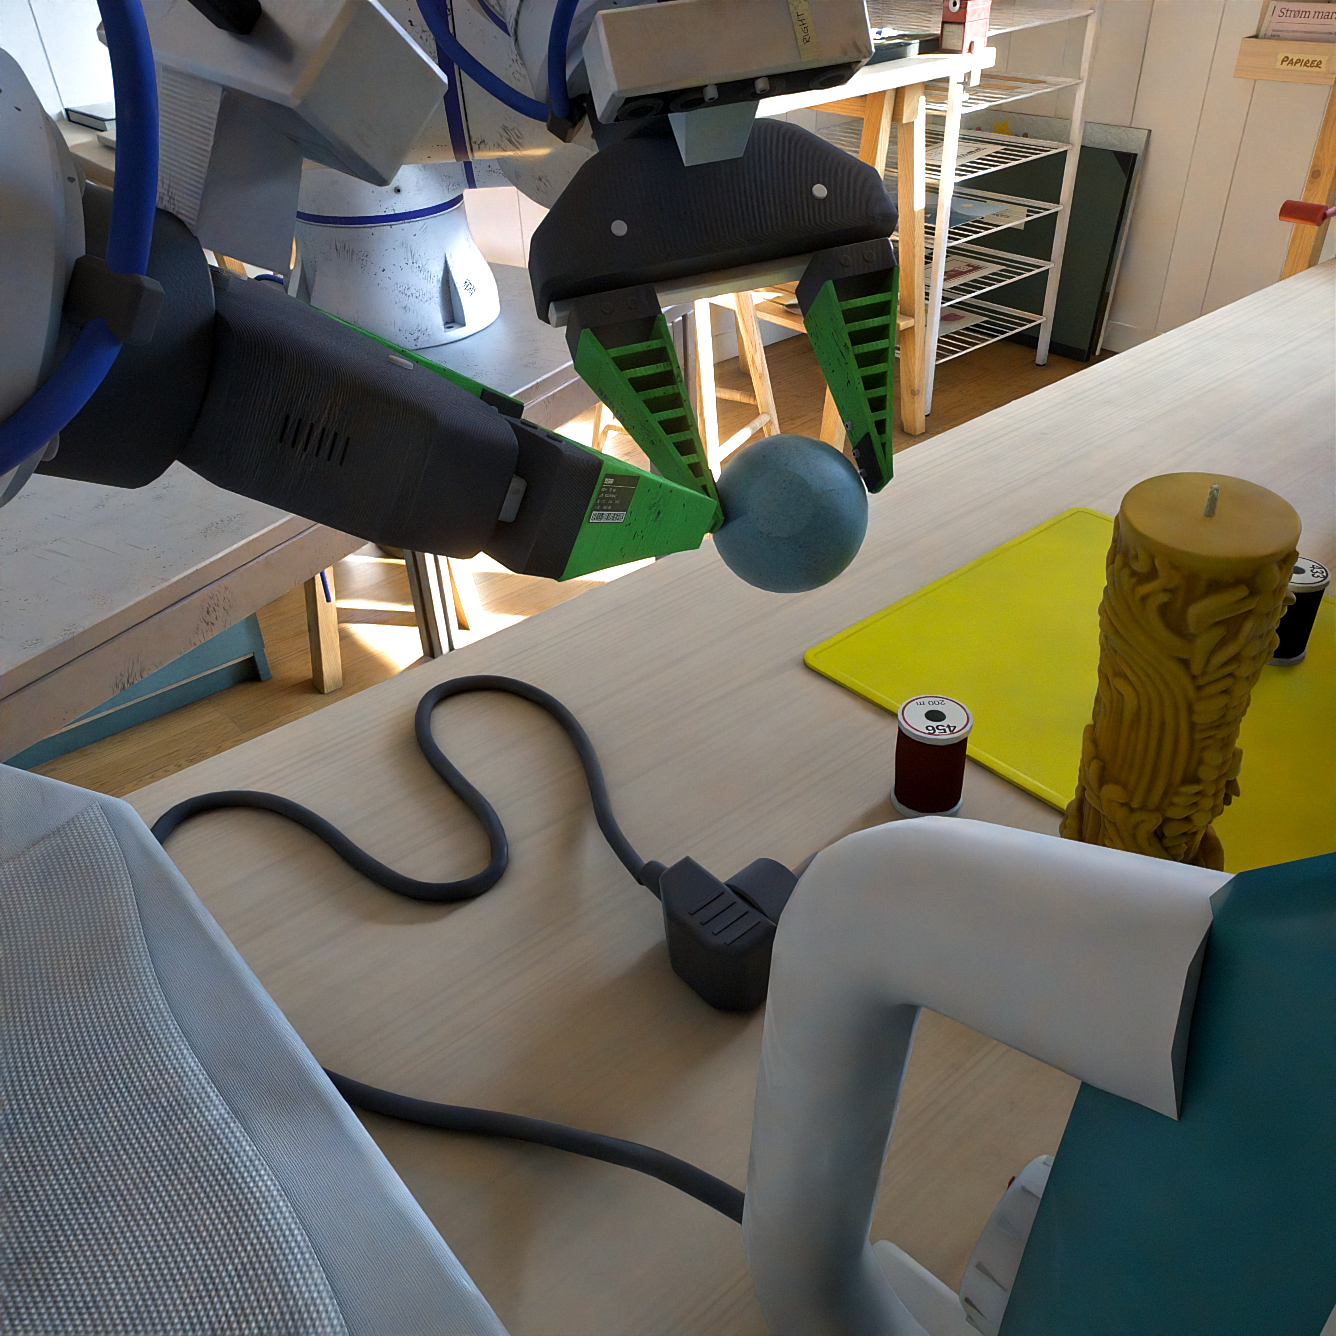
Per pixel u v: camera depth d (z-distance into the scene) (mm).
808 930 203
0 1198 257
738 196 431
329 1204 253
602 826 466
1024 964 168
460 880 452
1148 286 2817
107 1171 260
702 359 2038
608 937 433
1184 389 833
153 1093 276
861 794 493
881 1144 240
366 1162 261
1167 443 762
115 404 231
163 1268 242
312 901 454
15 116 201
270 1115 272
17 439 200
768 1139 245
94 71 1880
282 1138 267
